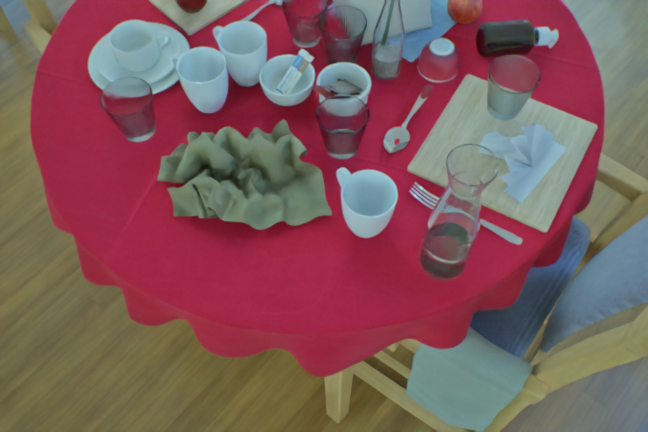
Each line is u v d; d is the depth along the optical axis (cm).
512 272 106.4
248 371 175.8
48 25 155.1
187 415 170.1
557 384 108.8
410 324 104.1
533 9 136.1
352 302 103.9
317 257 107.9
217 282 105.7
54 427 168.8
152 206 113.0
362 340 104.4
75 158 118.1
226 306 103.6
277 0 137.8
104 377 175.3
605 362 94.4
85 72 128.3
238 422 169.2
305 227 110.7
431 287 105.1
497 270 106.4
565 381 106.2
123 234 110.2
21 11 244.3
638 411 169.9
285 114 122.8
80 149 119.1
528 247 108.5
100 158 118.1
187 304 103.9
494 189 112.8
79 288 188.2
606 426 168.1
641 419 168.9
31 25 153.6
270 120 122.1
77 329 182.0
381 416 169.7
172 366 176.6
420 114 122.6
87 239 109.8
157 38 130.2
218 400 172.0
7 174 208.0
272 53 130.5
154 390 173.4
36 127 121.6
